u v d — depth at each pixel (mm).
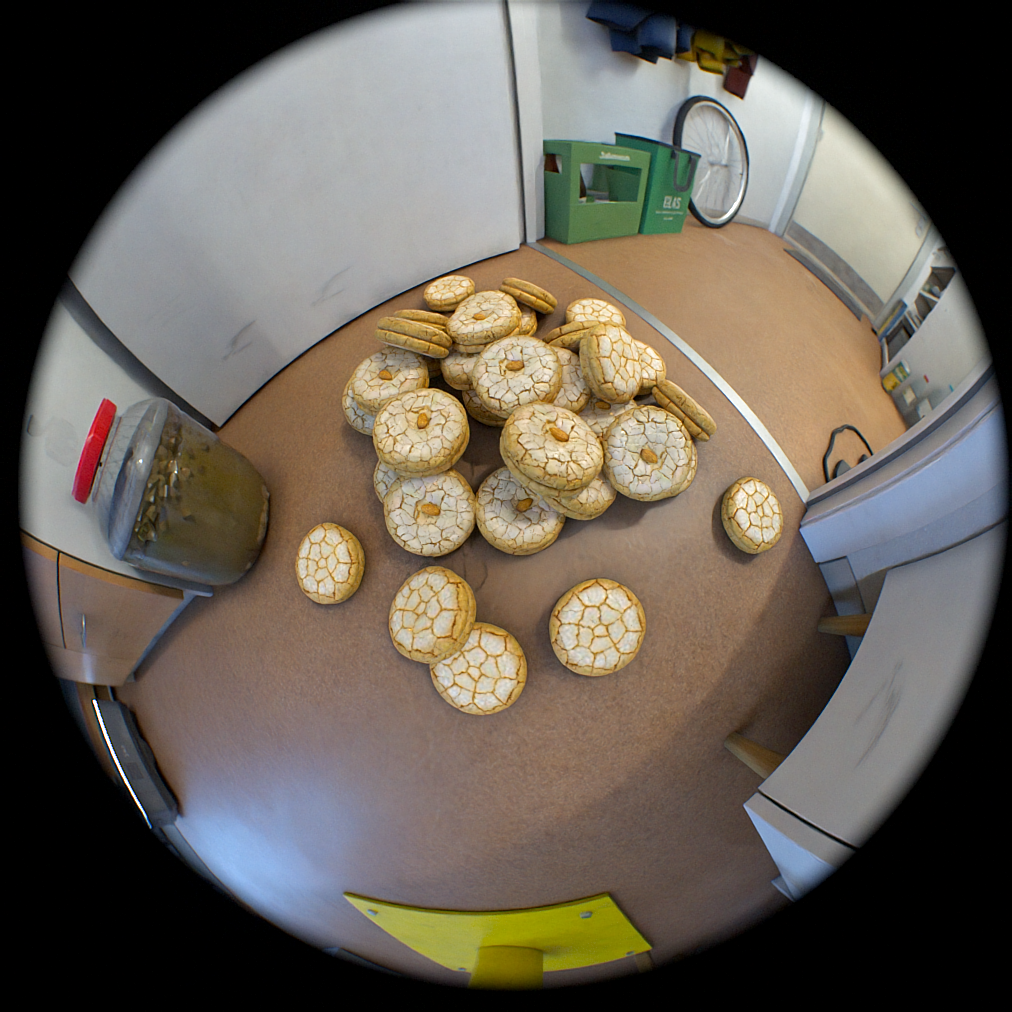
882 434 331
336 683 269
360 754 232
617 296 468
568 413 279
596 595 263
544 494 249
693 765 202
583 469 245
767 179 496
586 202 488
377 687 269
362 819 185
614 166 461
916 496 84
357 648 286
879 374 414
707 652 258
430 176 303
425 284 526
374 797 205
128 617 129
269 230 224
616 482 281
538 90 179
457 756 236
